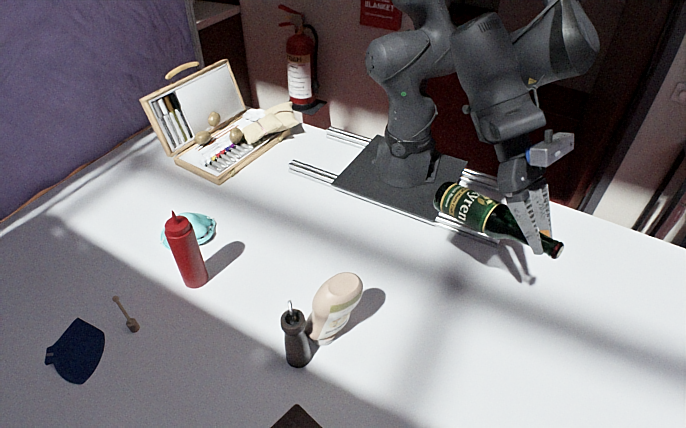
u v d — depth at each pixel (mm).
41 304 831
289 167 1167
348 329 805
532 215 603
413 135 984
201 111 1246
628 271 916
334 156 1245
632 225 1989
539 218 632
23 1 879
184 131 1214
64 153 1134
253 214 1049
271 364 749
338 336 794
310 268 919
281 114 1296
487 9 4970
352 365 750
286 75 2469
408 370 743
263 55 2457
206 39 2174
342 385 721
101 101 1177
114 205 1069
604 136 1930
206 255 944
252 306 842
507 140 578
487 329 807
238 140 1226
